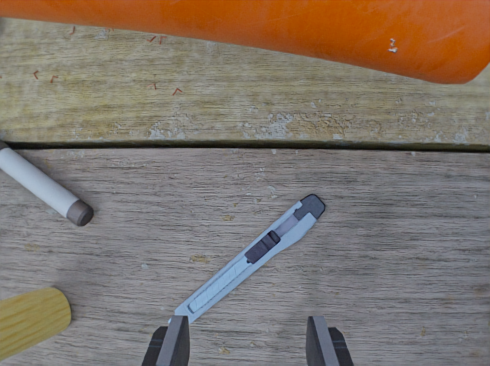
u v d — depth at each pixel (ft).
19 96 0.938
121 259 0.880
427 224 0.812
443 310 0.797
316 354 0.482
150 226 0.877
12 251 0.913
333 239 0.832
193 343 0.850
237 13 0.560
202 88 0.884
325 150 0.847
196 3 0.559
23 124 0.931
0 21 0.961
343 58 0.617
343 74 0.852
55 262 0.898
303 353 0.823
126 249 0.880
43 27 0.943
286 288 0.836
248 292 0.845
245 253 0.823
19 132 0.931
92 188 0.898
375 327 0.811
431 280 0.804
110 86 0.910
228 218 0.859
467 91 0.819
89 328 0.879
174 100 0.890
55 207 0.856
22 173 0.866
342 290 0.823
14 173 0.870
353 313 0.818
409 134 0.828
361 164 0.836
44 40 0.940
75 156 0.908
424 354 0.795
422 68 0.574
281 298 0.836
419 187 0.819
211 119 0.877
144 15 0.609
